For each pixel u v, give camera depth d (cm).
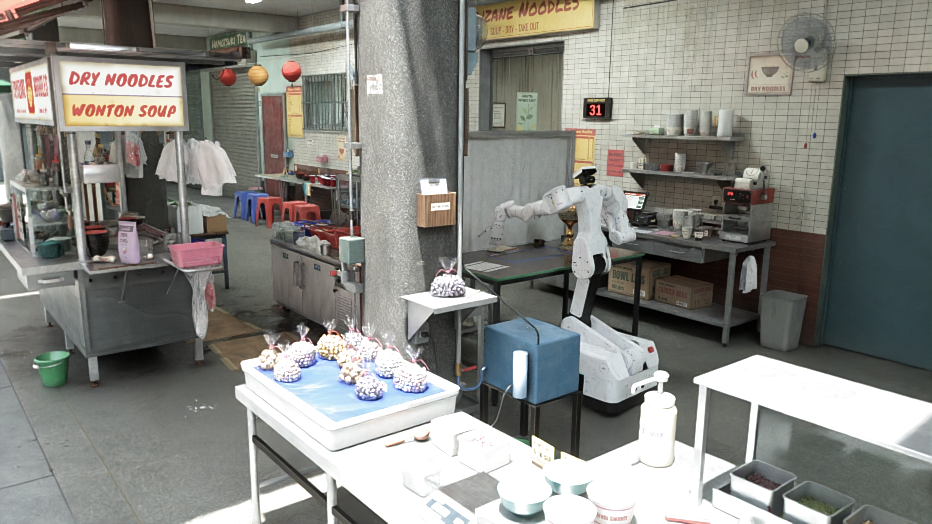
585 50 716.1
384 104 298.9
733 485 169.8
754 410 184.1
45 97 443.1
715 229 602.9
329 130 1141.3
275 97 1285.3
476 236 509.7
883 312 534.9
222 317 627.9
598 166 720.3
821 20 535.0
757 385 162.6
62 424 410.6
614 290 659.9
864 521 156.6
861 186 536.8
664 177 660.1
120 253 445.0
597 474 187.2
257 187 1378.9
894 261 524.9
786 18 555.2
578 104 731.5
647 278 630.3
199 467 362.8
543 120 972.8
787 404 152.0
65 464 364.2
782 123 567.3
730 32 592.8
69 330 496.8
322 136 1170.6
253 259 880.7
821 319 567.3
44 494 335.5
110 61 439.0
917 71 489.4
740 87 591.5
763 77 574.5
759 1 570.5
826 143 542.5
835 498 162.6
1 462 365.5
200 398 450.4
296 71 1022.2
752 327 608.1
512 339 321.1
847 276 552.4
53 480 348.3
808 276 565.2
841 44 525.9
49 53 401.5
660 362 527.0
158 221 669.9
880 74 507.3
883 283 532.5
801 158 558.7
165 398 449.7
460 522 192.9
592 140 721.9
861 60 516.4
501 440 236.5
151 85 456.1
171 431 403.3
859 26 514.9
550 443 394.2
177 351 538.4
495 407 442.0
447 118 308.8
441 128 307.7
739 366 175.4
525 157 527.7
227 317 628.1
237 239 1018.7
